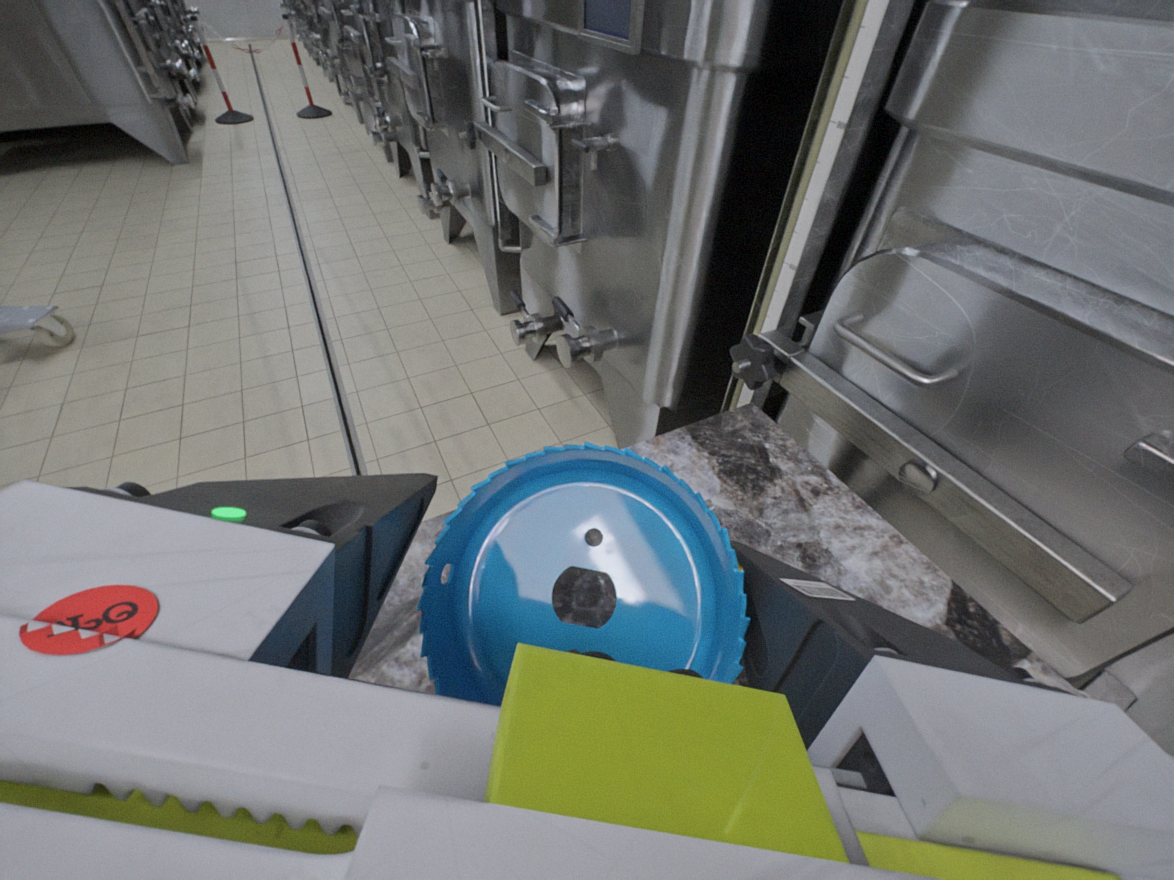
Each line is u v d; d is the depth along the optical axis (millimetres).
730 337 1080
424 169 2655
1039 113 393
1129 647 412
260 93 5015
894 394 527
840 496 443
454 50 1600
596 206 1100
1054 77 379
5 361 1830
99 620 52
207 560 62
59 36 2822
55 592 54
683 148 801
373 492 105
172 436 1576
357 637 95
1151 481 365
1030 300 404
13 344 1906
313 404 1699
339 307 2147
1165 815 62
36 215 2769
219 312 2098
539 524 149
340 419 1649
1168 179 344
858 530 417
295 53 4129
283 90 5134
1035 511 440
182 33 4753
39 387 1730
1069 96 375
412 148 2676
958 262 459
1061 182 410
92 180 3174
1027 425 425
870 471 584
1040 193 424
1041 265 436
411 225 2777
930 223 506
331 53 4005
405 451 1553
